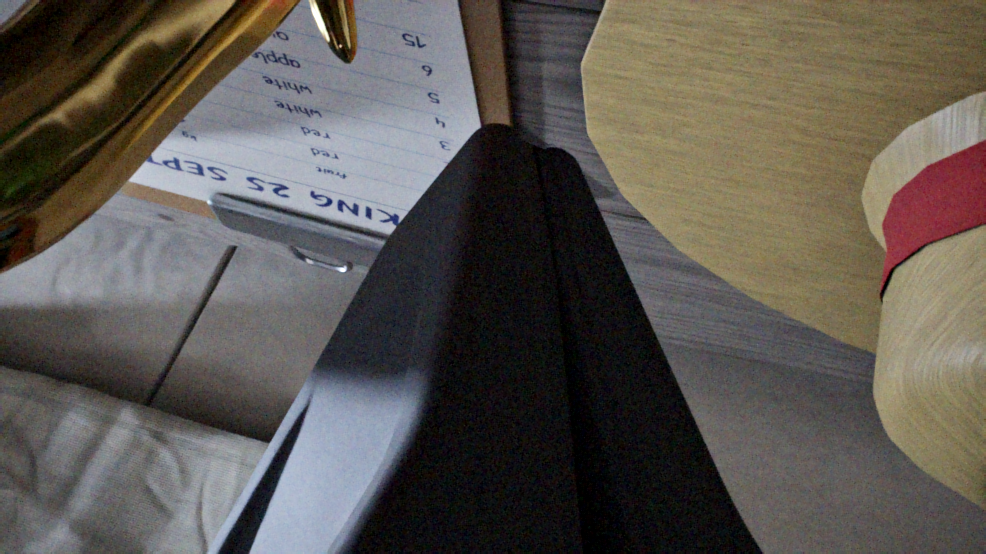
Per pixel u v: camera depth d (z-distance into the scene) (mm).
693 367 667
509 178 67
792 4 345
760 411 648
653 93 412
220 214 644
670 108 416
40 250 145
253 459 651
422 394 51
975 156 350
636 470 54
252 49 164
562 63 426
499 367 54
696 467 56
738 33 365
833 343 573
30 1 148
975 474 355
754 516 622
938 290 346
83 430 685
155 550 646
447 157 513
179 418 677
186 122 569
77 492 668
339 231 622
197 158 606
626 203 508
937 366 337
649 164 458
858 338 544
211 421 708
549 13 401
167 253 772
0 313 774
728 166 435
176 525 650
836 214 435
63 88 141
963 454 350
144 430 677
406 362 61
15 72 139
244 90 518
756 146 415
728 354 629
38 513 668
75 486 671
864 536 608
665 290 579
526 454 50
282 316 733
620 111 431
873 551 604
